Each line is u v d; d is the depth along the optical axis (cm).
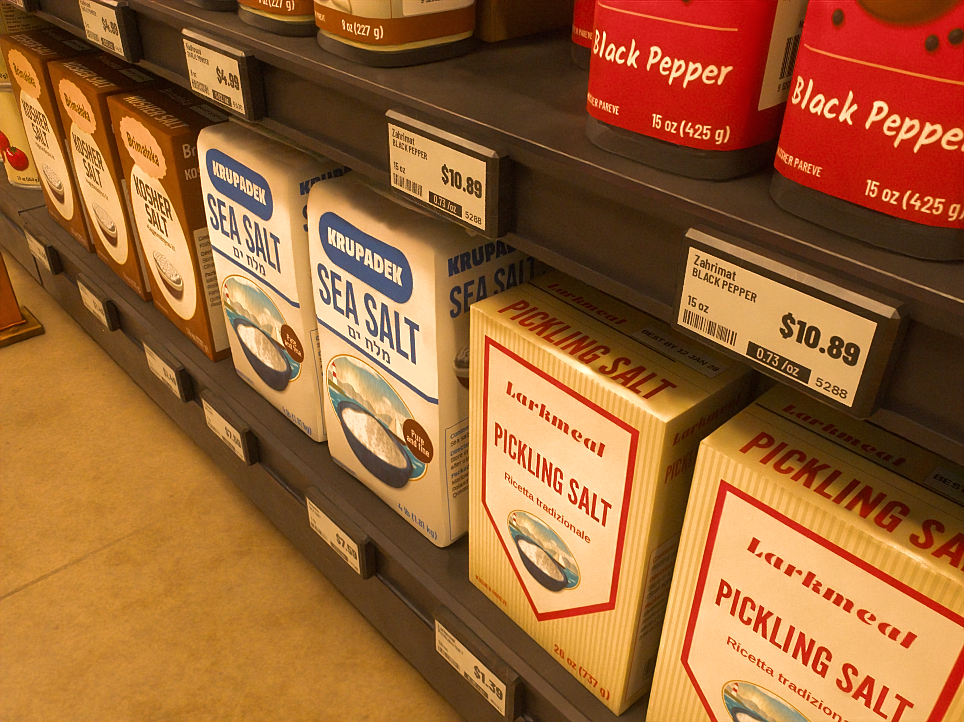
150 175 65.1
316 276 50.8
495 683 46.6
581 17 38.2
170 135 59.6
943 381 22.5
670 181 28.3
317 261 50.0
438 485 49.4
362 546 54.0
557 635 45.2
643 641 41.2
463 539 53.8
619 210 28.8
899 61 21.9
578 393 36.5
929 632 27.9
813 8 23.6
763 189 27.8
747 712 35.9
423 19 38.8
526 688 46.6
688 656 37.4
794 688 33.3
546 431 39.3
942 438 22.7
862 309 22.3
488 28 43.2
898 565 27.8
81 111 72.0
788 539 30.8
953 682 27.9
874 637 29.6
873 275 22.9
